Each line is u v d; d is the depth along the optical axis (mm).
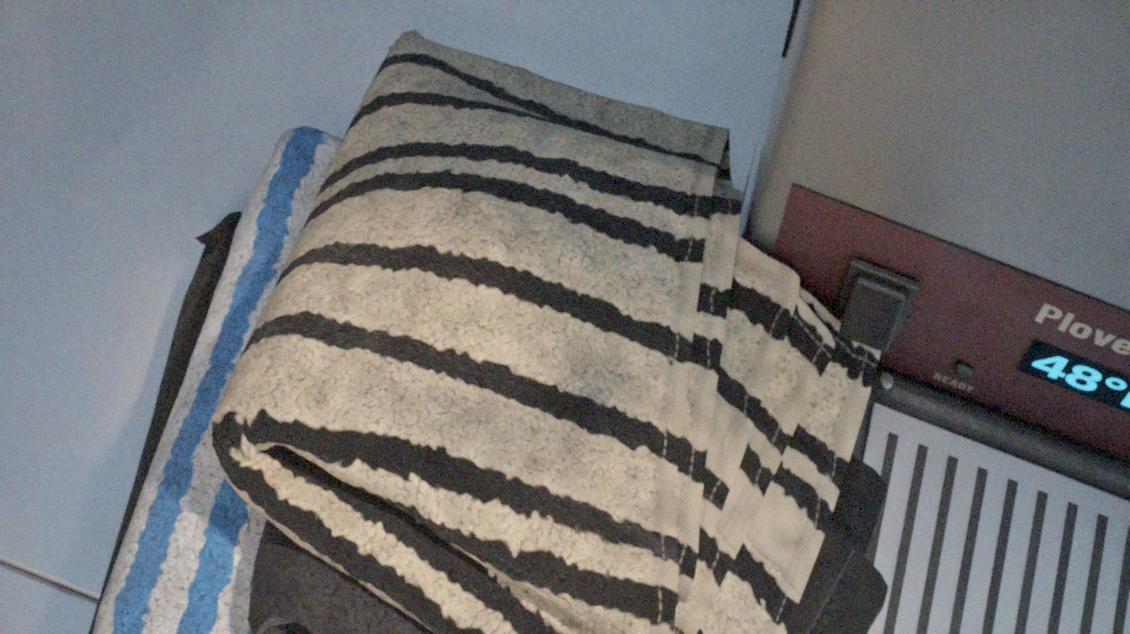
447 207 672
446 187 680
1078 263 632
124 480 743
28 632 725
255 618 635
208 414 680
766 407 691
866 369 711
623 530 623
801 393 699
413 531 628
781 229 681
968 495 728
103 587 701
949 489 728
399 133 709
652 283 675
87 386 753
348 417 617
